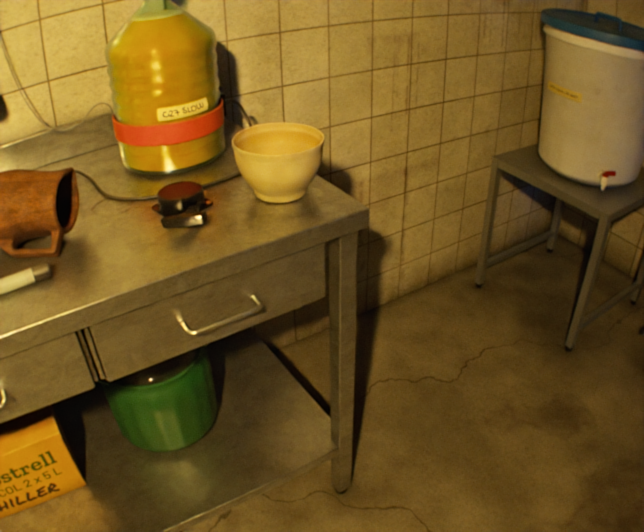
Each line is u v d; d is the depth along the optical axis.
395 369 1.882
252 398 1.490
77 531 1.126
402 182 1.918
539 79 2.062
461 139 1.977
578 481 1.461
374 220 1.931
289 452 1.341
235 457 1.328
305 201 1.023
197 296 0.901
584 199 1.676
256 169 0.953
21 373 0.780
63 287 0.816
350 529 1.388
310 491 1.492
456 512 1.416
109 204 1.036
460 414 1.708
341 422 1.297
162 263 0.865
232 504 1.231
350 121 1.676
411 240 2.085
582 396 1.736
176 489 1.245
